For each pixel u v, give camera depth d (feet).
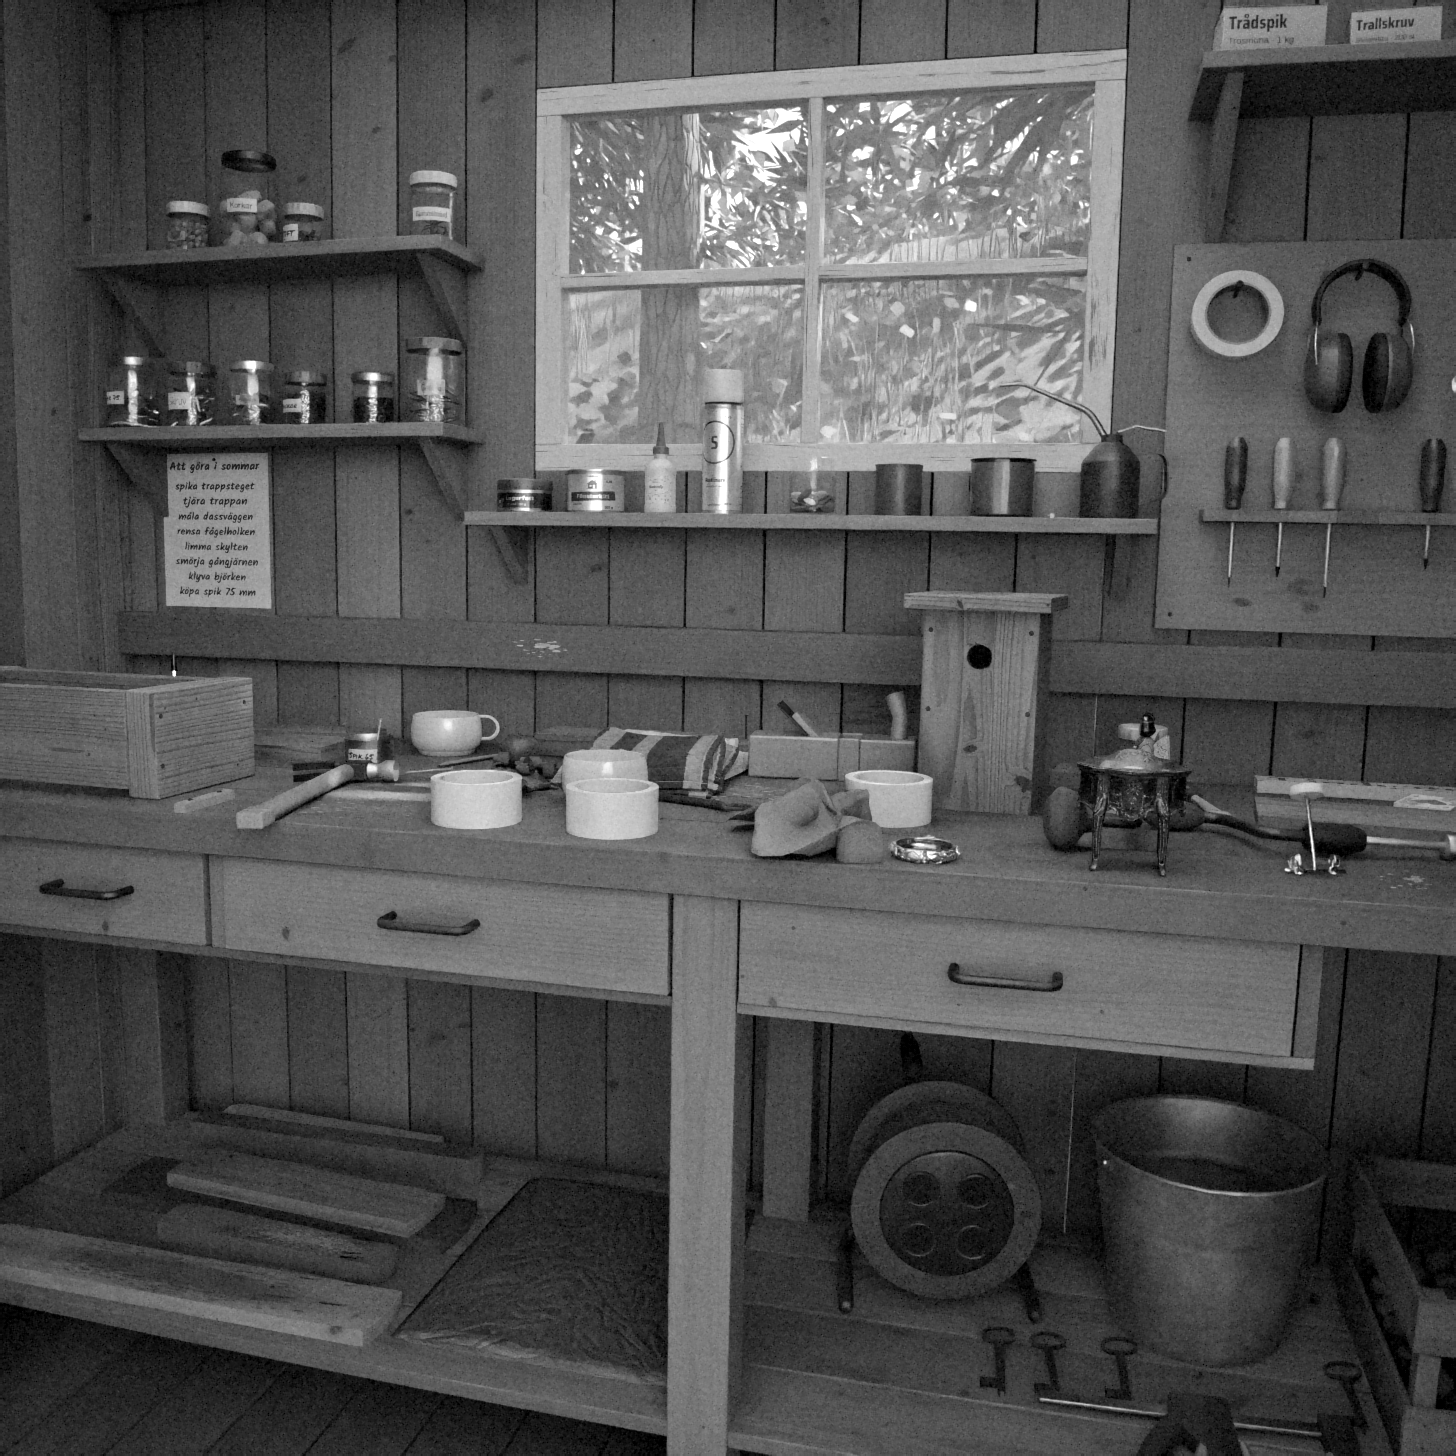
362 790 5.380
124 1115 7.366
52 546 6.659
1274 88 5.167
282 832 4.745
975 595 4.958
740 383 6.004
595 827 4.542
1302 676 5.640
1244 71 4.997
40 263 6.461
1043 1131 6.320
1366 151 5.455
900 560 6.158
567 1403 4.859
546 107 6.308
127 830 4.913
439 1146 6.632
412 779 5.656
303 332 6.766
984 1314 5.479
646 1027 6.768
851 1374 5.059
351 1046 7.219
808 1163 6.200
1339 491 5.483
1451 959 5.764
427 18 6.396
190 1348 6.273
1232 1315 5.049
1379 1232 4.987
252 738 5.637
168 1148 6.847
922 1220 5.345
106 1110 7.249
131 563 7.197
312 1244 5.750
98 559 6.953
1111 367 5.822
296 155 6.656
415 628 6.649
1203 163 5.623
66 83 6.545
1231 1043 4.075
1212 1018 4.080
